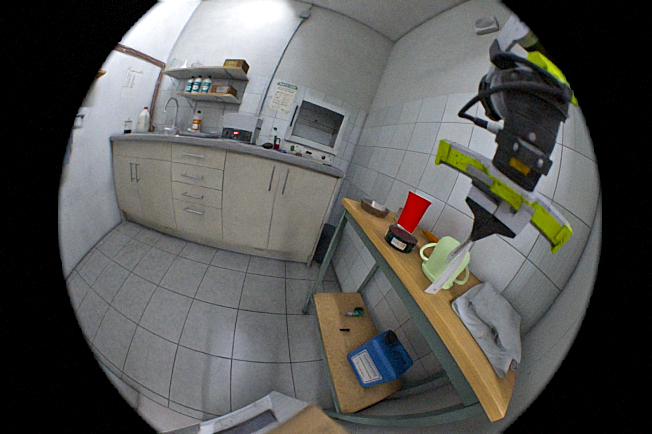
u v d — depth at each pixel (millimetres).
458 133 436
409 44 648
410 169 728
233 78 794
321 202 1048
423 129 640
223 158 730
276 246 1130
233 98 798
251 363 457
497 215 86
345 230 1363
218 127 1008
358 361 409
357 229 470
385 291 736
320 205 1057
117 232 403
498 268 252
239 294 805
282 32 663
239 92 908
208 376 277
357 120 1324
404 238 311
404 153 783
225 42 541
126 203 493
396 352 349
